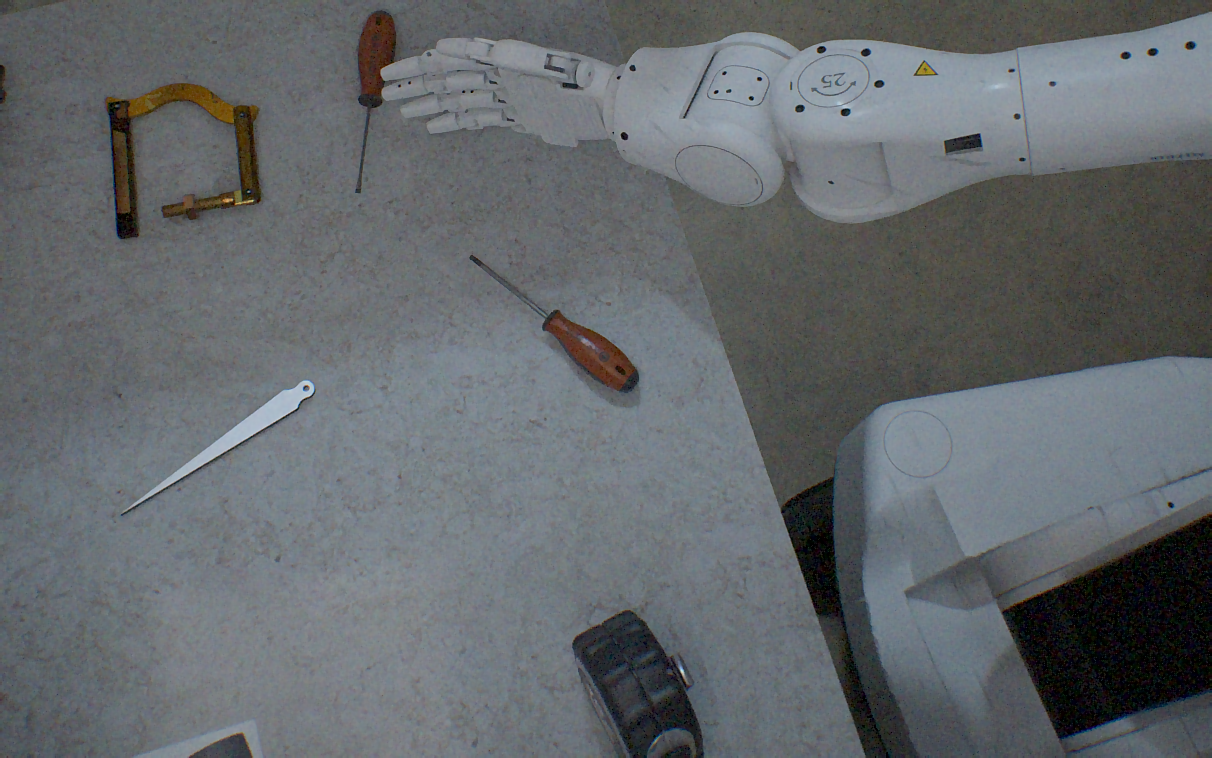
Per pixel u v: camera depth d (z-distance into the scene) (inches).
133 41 47.86
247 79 47.47
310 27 48.26
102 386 43.49
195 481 42.52
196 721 40.05
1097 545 51.31
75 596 41.20
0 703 40.07
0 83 46.03
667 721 37.13
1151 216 80.93
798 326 77.89
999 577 53.06
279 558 41.76
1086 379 61.84
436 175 46.39
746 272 78.95
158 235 45.34
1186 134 37.06
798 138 38.86
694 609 41.58
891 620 59.93
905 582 60.51
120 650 40.69
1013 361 77.52
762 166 39.92
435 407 43.56
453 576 41.72
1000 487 59.92
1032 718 59.47
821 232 79.96
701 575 41.95
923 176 39.23
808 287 78.74
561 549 42.10
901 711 58.60
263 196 45.94
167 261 45.03
